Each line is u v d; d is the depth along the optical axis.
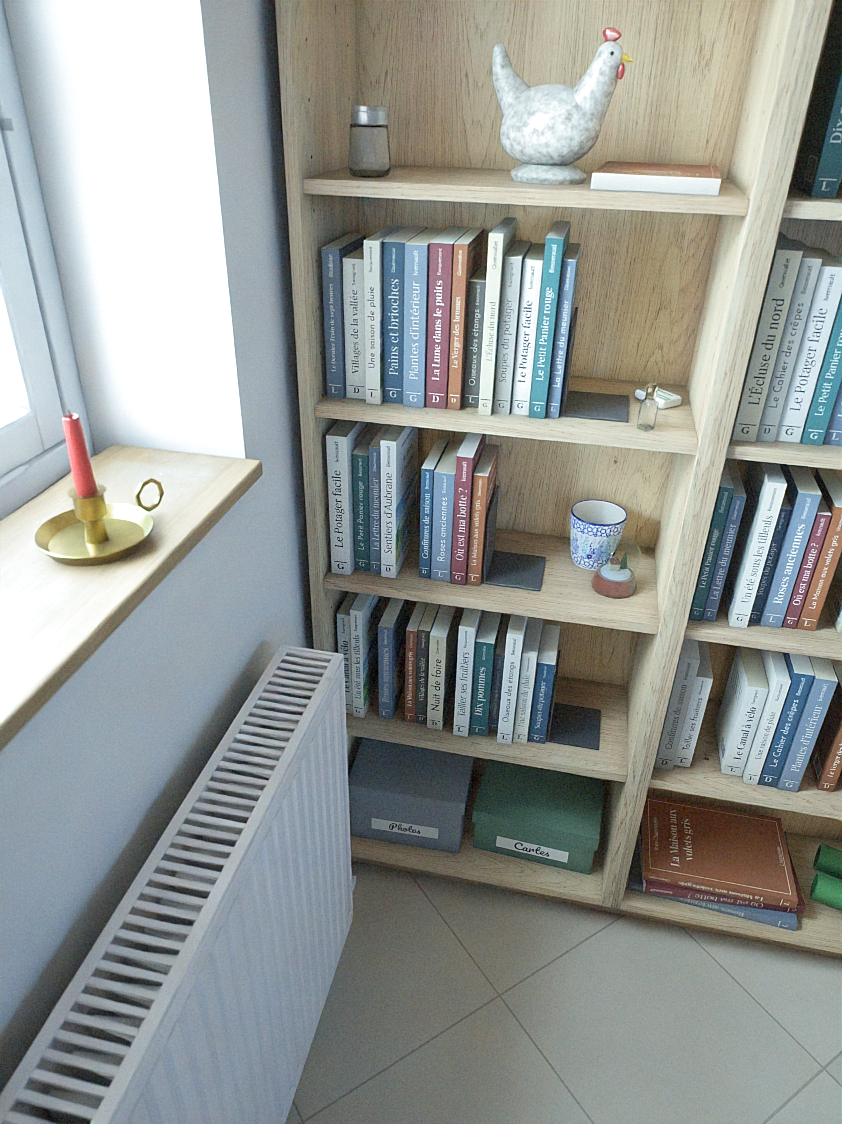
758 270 0.947
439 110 1.168
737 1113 1.323
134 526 0.874
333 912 1.293
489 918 1.624
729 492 1.130
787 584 1.193
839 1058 1.402
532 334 1.095
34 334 0.953
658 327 1.253
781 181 0.898
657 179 0.955
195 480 0.987
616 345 1.280
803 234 1.147
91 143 0.890
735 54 1.060
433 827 1.612
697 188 0.948
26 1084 0.657
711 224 1.166
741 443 1.079
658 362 1.279
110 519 0.887
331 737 1.139
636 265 1.215
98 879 0.825
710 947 1.579
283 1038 1.096
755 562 1.172
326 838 1.189
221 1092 0.885
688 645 1.317
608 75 0.950
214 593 1.012
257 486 1.104
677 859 1.556
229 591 1.057
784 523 1.151
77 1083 0.656
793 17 0.824
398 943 1.572
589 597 1.296
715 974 1.531
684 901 1.546
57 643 0.698
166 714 0.926
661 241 1.191
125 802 0.859
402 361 1.151
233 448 1.047
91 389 1.049
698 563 1.153
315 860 1.140
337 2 1.058
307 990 1.192
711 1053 1.405
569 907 1.649
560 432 1.112
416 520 1.512
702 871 1.534
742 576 1.189
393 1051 1.397
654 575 1.359
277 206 1.048
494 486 1.338
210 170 0.877
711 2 1.039
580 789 1.647
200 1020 0.788
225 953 0.832
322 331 1.168
